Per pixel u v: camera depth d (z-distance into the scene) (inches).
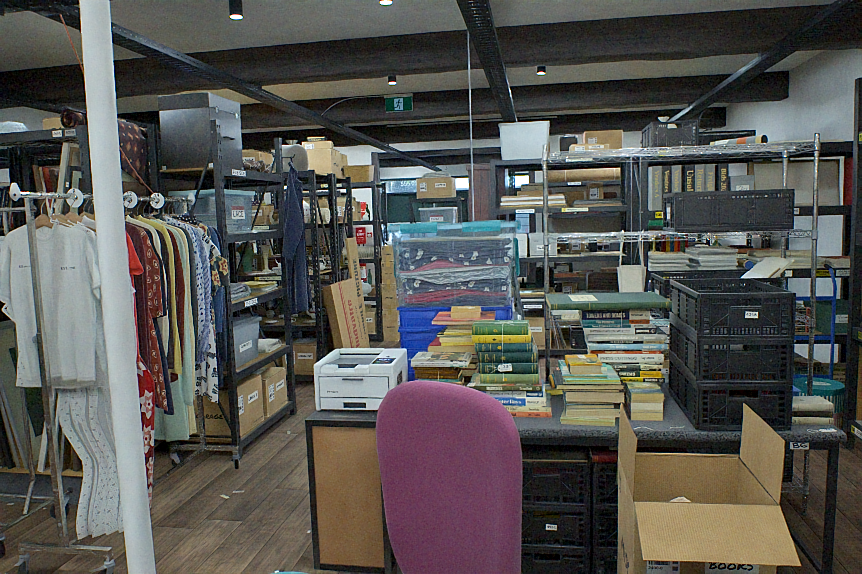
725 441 98.67
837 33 176.36
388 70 198.71
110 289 18.55
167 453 179.74
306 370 252.00
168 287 134.43
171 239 137.30
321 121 275.27
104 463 120.54
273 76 204.83
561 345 291.52
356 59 199.57
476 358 122.37
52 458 112.60
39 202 182.52
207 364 152.34
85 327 112.70
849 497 137.87
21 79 219.46
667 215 138.45
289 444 184.59
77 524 117.74
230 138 175.39
